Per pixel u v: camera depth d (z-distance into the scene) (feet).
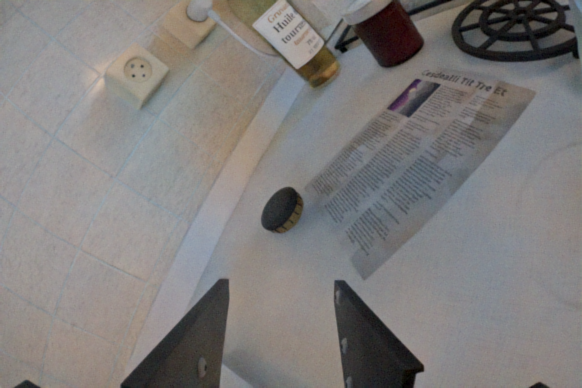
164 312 1.081
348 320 0.281
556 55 0.435
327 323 0.613
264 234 1.027
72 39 0.808
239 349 0.764
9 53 0.578
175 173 1.199
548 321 0.289
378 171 0.778
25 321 0.655
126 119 1.035
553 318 0.284
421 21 1.094
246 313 0.841
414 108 0.807
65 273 0.834
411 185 0.664
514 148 0.494
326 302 0.653
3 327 0.556
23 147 0.711
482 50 0.631
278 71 1.605
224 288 0.329
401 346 0.168
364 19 0.866
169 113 1.173
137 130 1.072
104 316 0.932
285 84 1.574
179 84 1.197
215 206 1.281
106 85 0.946
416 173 0.672
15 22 0.552
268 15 1.100
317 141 1.133
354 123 1.011
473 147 0.579
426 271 0.516
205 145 1.301
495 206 0.473
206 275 1.186
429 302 0.474
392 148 0.787
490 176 0.513
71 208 0.874
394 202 0.676
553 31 0.457
